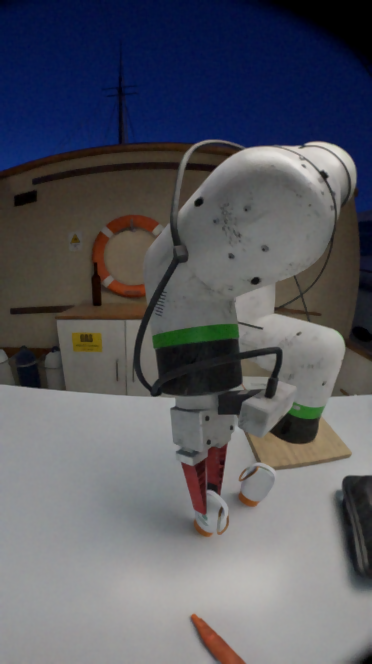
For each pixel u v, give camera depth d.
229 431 0.242
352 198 1.044
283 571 0.169
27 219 1.555
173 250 0.162
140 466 0.394
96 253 1.525
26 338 1.988
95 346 1.373
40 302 1.833
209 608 0.149
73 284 1.741
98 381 1.469
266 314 0.442
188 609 0.152
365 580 0.090
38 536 0.249
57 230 1.577
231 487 0.330
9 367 1.963
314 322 1.572
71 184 1.414
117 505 0.313
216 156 1.196
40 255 1.671
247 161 0.085
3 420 0.510
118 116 11.312
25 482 0.343
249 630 0.107
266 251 0.108
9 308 1.890
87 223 1.535
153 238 1.531
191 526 0.270
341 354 0.307
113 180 1.378
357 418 0.433
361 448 0.332
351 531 0.177
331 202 0.084
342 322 1.514
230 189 0.100
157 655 0.098
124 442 0.457
